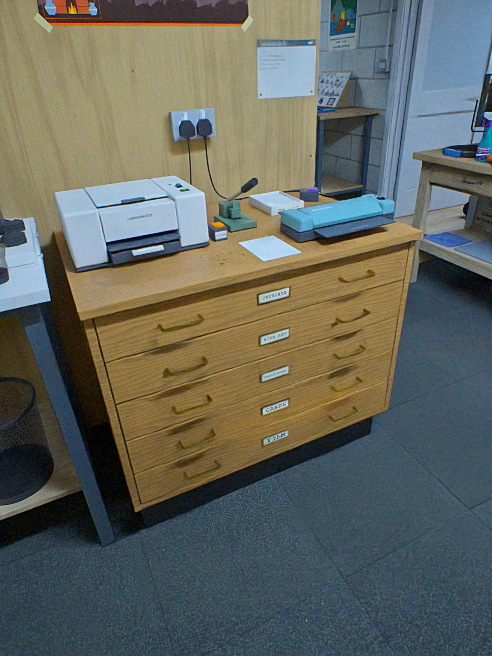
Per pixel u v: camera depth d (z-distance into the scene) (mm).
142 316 1014
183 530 1417
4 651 1142
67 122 1306
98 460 1688
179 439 1242
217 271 1075
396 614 1176
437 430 1743
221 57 1406
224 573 1291
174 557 1340
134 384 1091
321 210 1239
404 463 1609
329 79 4048
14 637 1169
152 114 1395
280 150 1639
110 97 1324
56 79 1247
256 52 1445
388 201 1287
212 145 1522
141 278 1059
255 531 1403
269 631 1155
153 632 1165
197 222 1175
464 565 1280
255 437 1378
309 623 1167
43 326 976
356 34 3696
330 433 1624
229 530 1410
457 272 2984
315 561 1310
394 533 1376
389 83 3494
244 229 1330
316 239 1235
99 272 1102
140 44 1296
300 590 1240
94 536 1413
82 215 1042
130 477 1227
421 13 3228
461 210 4149
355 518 1426
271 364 1263
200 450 1300
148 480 1263
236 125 1526
